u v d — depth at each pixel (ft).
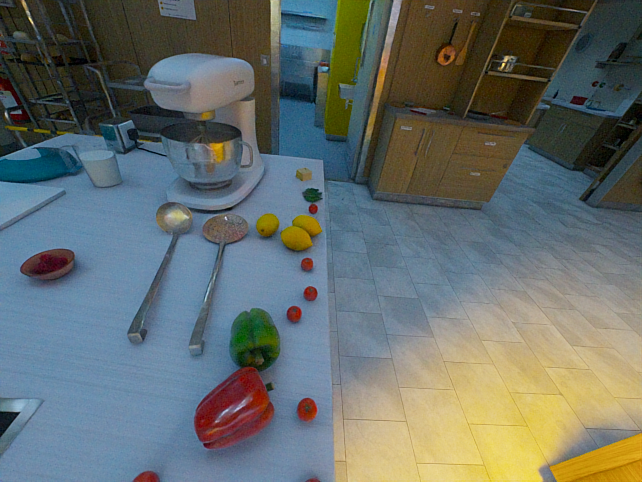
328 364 1.416
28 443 1.033
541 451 3.793
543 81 7.330
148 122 7.363
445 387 4.382
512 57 7.140
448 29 7.460
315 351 1.468
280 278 1.882
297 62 20.880
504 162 8.456
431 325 5.362
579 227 9.553
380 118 8.992
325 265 2.042
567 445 3.890
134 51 7.828
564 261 7.712
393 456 3.560
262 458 1.073
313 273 1.958
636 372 5.001
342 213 8.540
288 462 1.072
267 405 1.050
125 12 7.279
